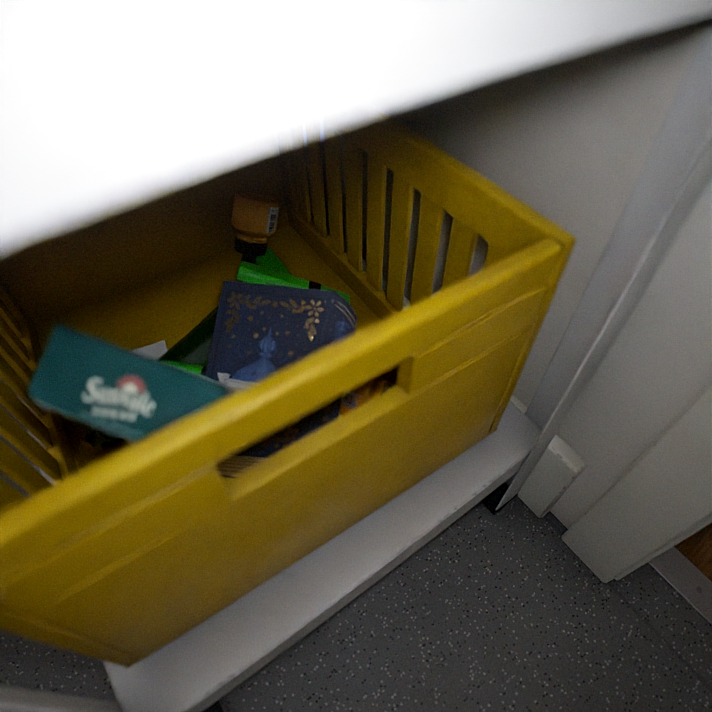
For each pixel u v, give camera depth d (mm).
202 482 211
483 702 419
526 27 97
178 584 268
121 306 523
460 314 244
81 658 440
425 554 504
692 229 268
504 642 450
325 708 417
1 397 325
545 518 527
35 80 56
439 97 383
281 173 557
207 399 224
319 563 365
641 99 258
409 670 436
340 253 533
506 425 442
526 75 309
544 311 306
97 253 493
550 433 410
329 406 394
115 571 219
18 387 370
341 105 84
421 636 455
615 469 414
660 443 339
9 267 449
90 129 63
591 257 336
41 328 503
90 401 218
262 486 246
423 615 466
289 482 260
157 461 183
